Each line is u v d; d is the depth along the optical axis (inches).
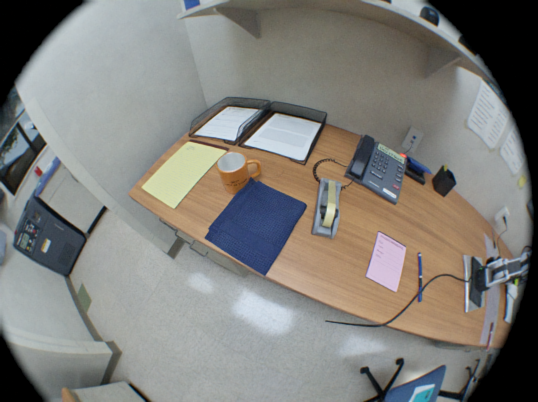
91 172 18.44
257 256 15.65
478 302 6.92
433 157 17.43
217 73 26.15
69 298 35.04
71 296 37.14
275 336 35.53
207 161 22.96
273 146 22.99
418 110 13.99
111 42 8.67
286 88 24.15
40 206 27.41
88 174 17.97
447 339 7.55
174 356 33.37
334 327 34.76
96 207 53.75
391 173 17.63
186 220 18.72
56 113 8.34
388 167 17.94
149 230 35.61
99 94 13.31
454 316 8.63
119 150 21.87
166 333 36.70
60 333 18.20
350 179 19.46
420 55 6.94
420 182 18.23
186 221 18.66
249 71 23.72
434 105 11.26
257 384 29.25
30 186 24.94
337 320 35.53
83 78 9.17
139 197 21.48
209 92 31.29
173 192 20.81
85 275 45.77
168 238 42.93
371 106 18.99
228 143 24.49
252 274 43.80
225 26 16.04
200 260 46.75
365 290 13.28
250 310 39.29
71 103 9.85
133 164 25.82
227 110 30.38
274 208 17.95
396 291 12.41
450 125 11.14
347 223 16.80
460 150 12.11
